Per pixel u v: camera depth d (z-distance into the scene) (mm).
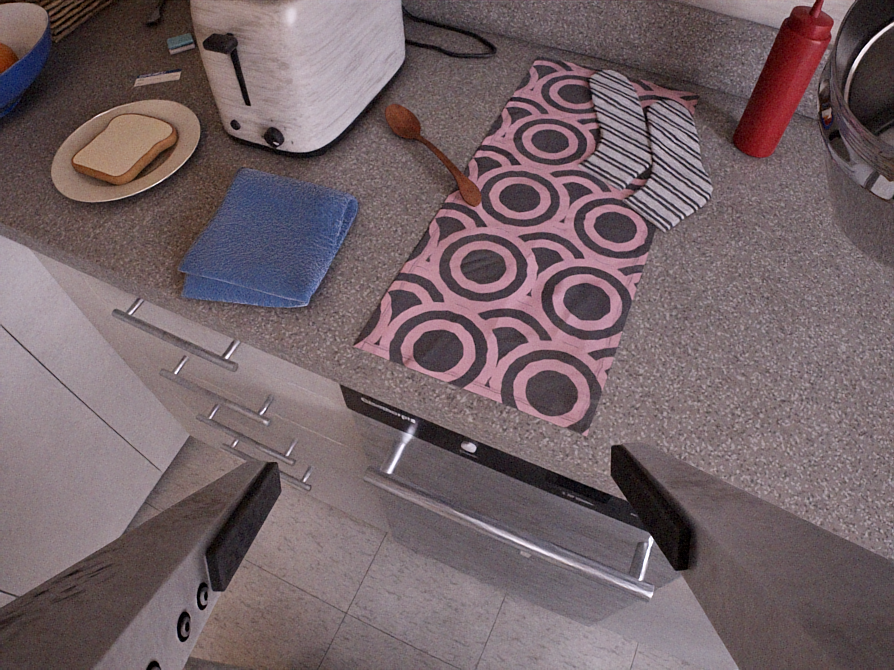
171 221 646
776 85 612
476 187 645
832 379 519
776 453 481
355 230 631
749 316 560
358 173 682
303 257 584
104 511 1163
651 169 675
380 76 733
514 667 1179
